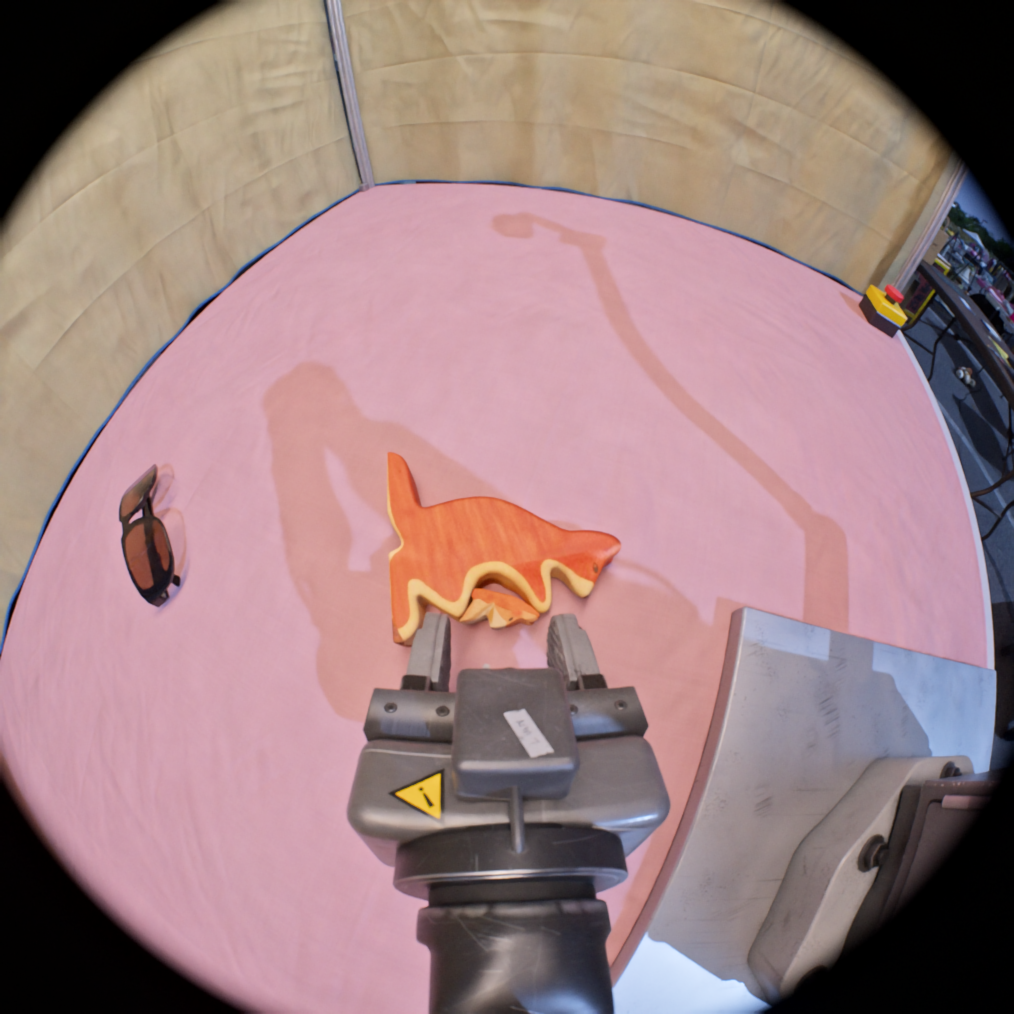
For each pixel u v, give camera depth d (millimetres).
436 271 433
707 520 266
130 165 210
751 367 347
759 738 175
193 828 154
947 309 2372
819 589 234
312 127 448
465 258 448
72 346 260
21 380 198
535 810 81
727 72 273
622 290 407
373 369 347
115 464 312
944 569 226
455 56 374
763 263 483
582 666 142
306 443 308
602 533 232
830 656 193
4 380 172
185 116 232
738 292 423
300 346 374
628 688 123
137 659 213
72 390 281
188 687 208
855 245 417
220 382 357
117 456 318
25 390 208
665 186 518
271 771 186
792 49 179
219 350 389
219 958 92
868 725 163
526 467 290
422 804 81
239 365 368
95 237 221
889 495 271
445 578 221
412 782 87
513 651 228
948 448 302
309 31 273
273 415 326
